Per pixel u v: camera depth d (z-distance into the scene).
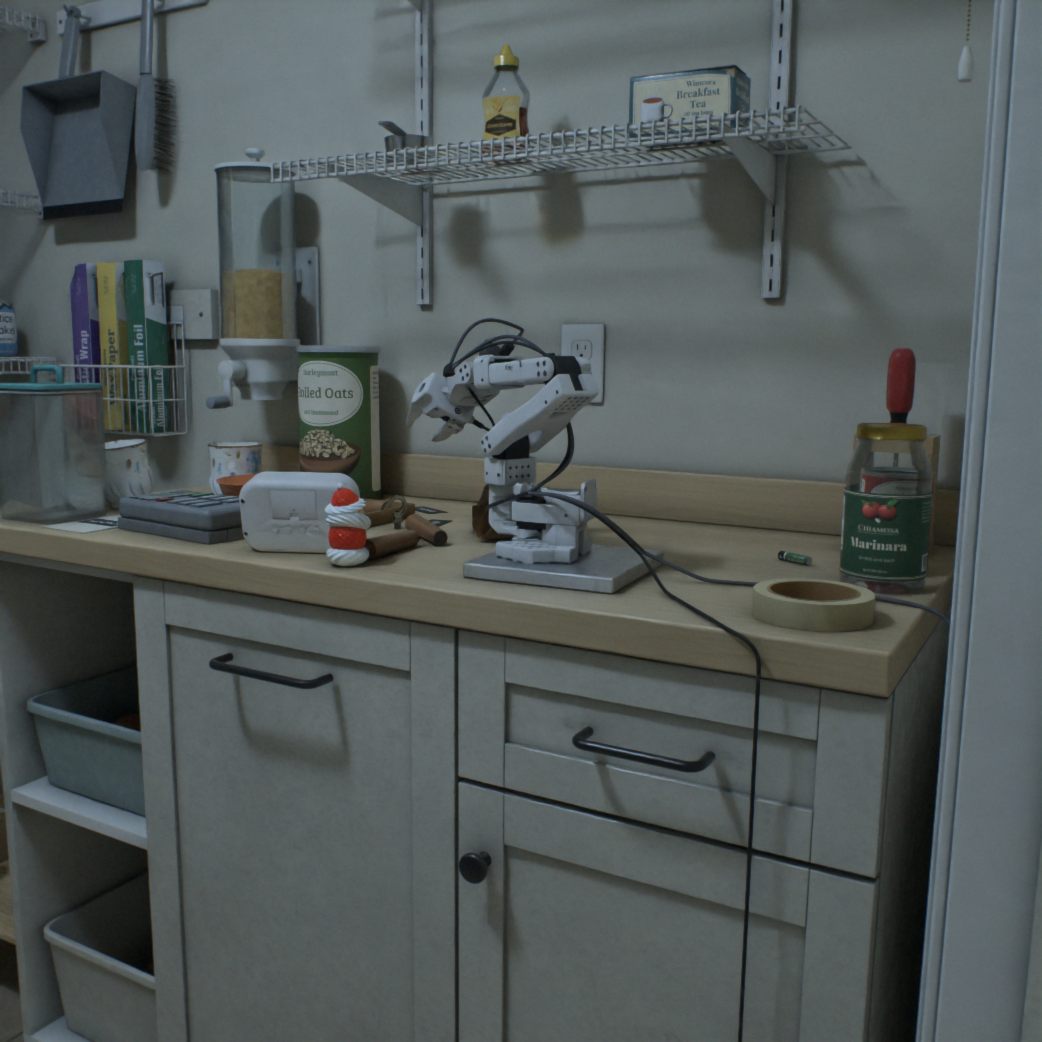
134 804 1.414
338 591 1.092
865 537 1.019
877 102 1.275
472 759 1.046
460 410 1.214
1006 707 0.628
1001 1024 0.654
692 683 0.915
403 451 1.705
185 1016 1.333
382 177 1.518
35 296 2.120
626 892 0.984
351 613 1.100
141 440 1.564
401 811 1.110
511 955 1.062
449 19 1.557
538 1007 1.053
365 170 1.370
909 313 1.289
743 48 1.347
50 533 1.324
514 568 1.052
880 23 1.261
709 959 0.949
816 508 1.363
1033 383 0.598
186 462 1.961
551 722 1.001
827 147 1.289
